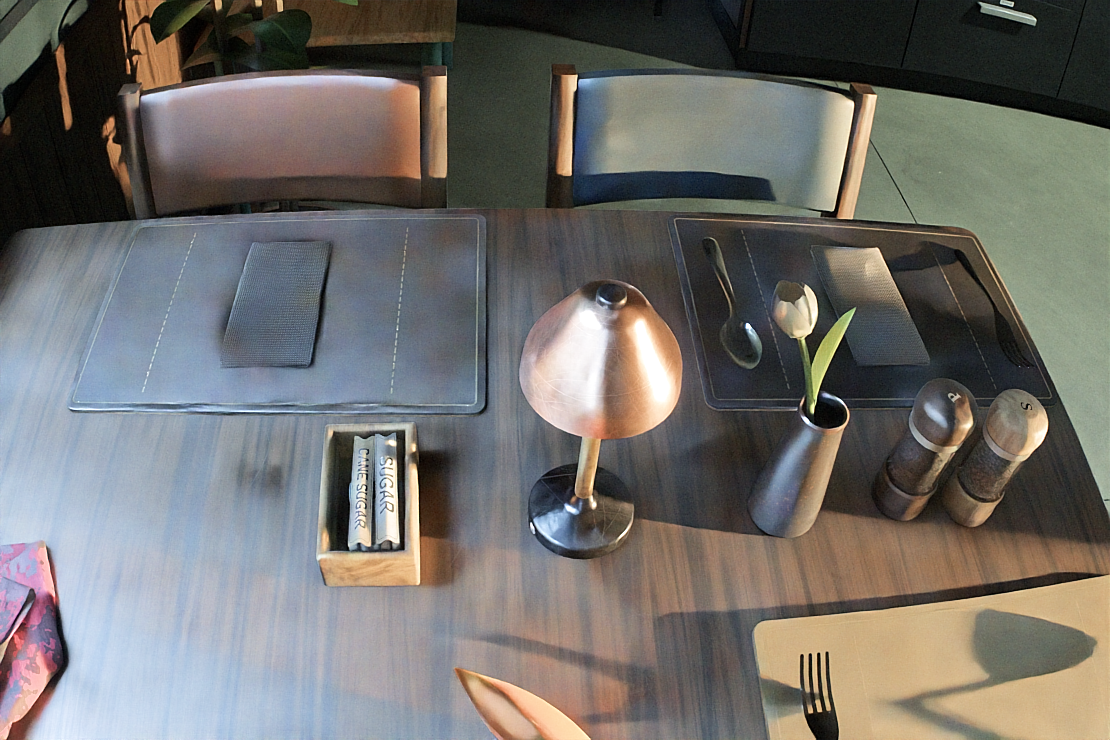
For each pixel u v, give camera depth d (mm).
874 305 873
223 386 780
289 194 1050
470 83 2580
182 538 680
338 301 856
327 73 965
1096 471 1689
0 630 582
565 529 681
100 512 690
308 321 829
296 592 655
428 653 628
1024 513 718
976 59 2582
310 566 671
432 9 1804
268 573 665
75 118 1219
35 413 756
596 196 1060
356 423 766
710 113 1012
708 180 1069
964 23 2480
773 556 691
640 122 1010
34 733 552
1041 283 2107
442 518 706
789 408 789
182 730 572
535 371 557
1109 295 2101
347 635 634
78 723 564
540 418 777
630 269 908
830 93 989
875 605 660
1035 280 2113
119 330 823
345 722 588
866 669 617
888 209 2264
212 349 810
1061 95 2657
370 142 1002
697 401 795
